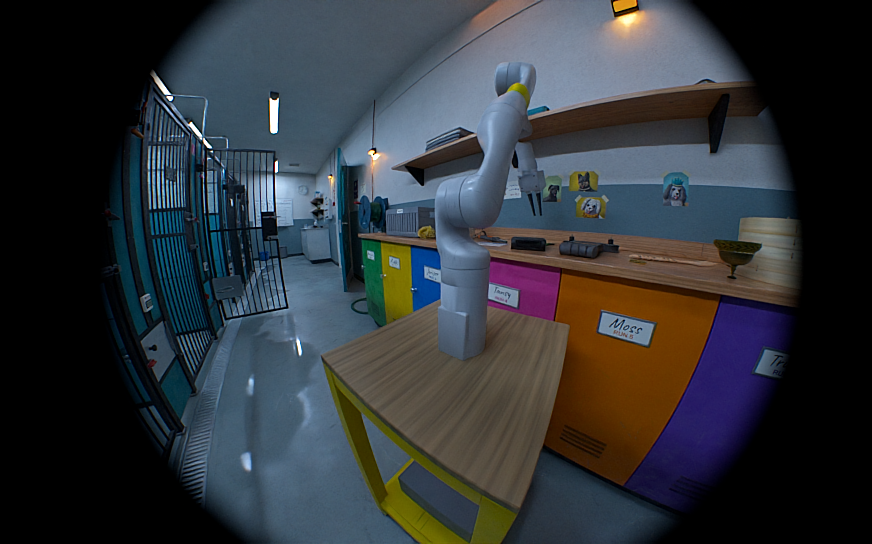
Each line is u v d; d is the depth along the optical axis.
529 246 0.711
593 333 0.520
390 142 2.104
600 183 0.811
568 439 0.579
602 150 0.776
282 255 5.266
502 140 0.329
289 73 1.502
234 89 1.453
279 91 1.740
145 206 0.530
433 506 0.377
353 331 1.736
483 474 0.156
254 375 1.016
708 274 0.338
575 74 0.773
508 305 0.727
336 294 2.647
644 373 0.415
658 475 0.346
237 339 1.349
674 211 0.608
